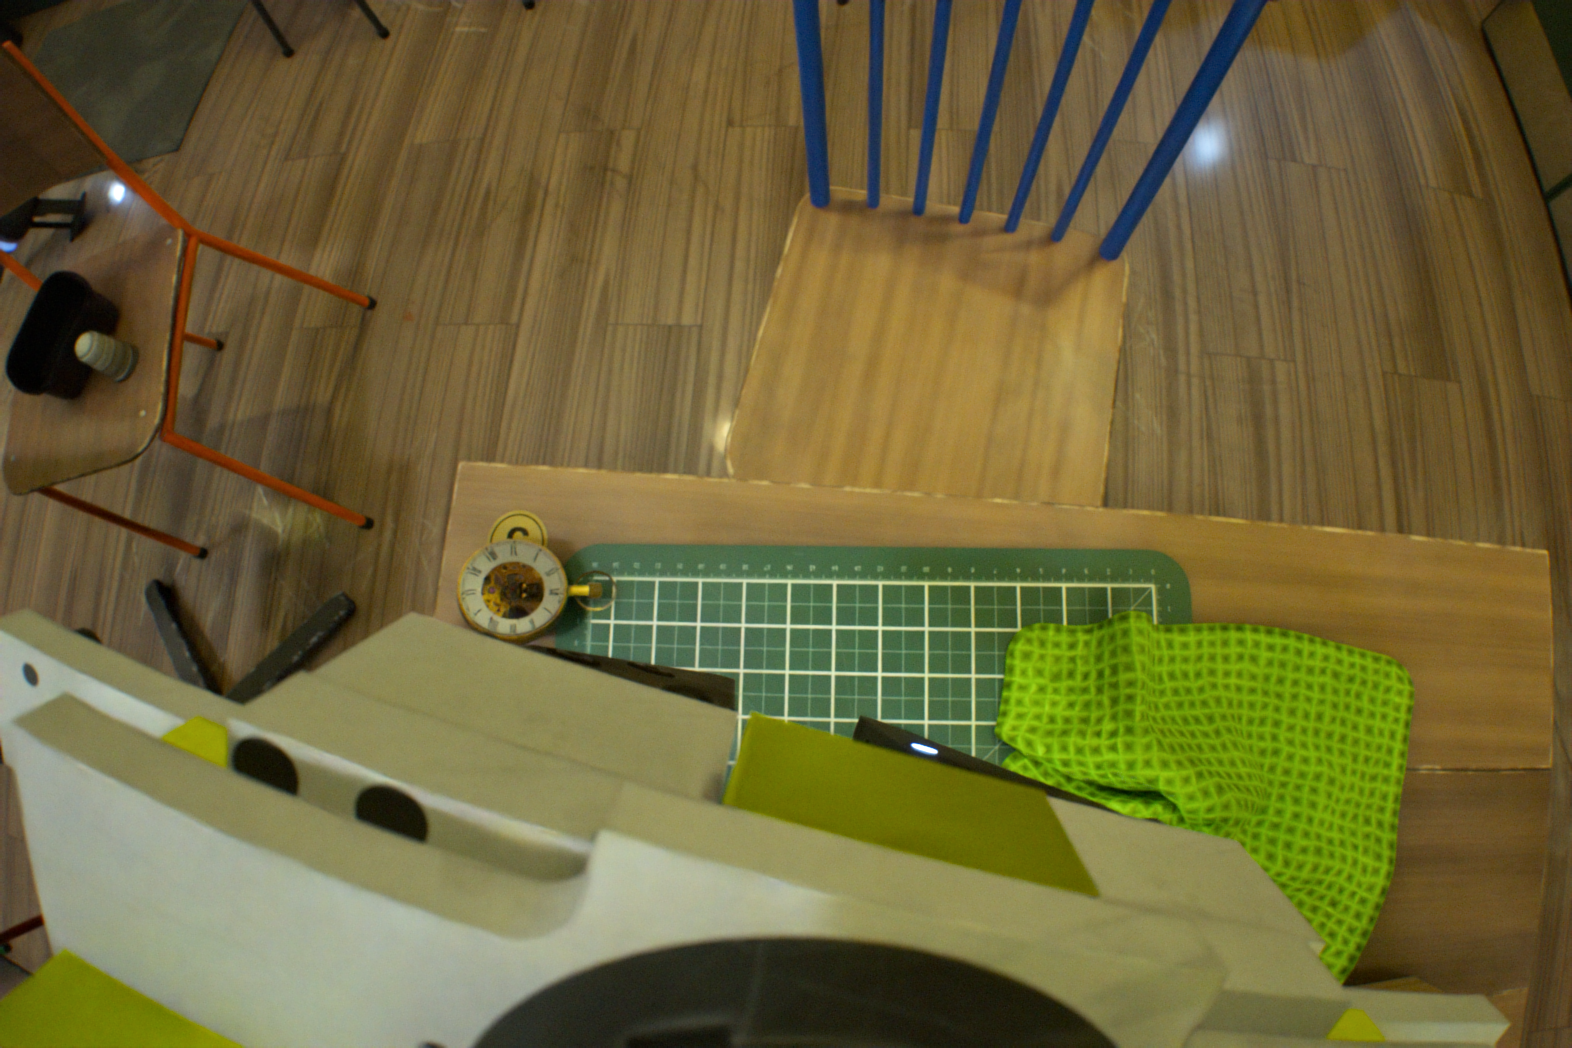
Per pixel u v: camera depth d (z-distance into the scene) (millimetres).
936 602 379
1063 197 1225
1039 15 1305
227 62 1514
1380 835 332
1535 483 1058
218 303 1359
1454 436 1088
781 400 726
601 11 1399
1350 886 324
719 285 1250
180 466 1296
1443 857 331
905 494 393
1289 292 1159
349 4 1496
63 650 63
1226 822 303
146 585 1257
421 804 52
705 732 76
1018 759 354
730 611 387
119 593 1262
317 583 1220
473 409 1251
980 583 378
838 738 60
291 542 1240
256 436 1288
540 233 1305
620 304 1261
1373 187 1181
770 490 400
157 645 1232
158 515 1282
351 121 1412
